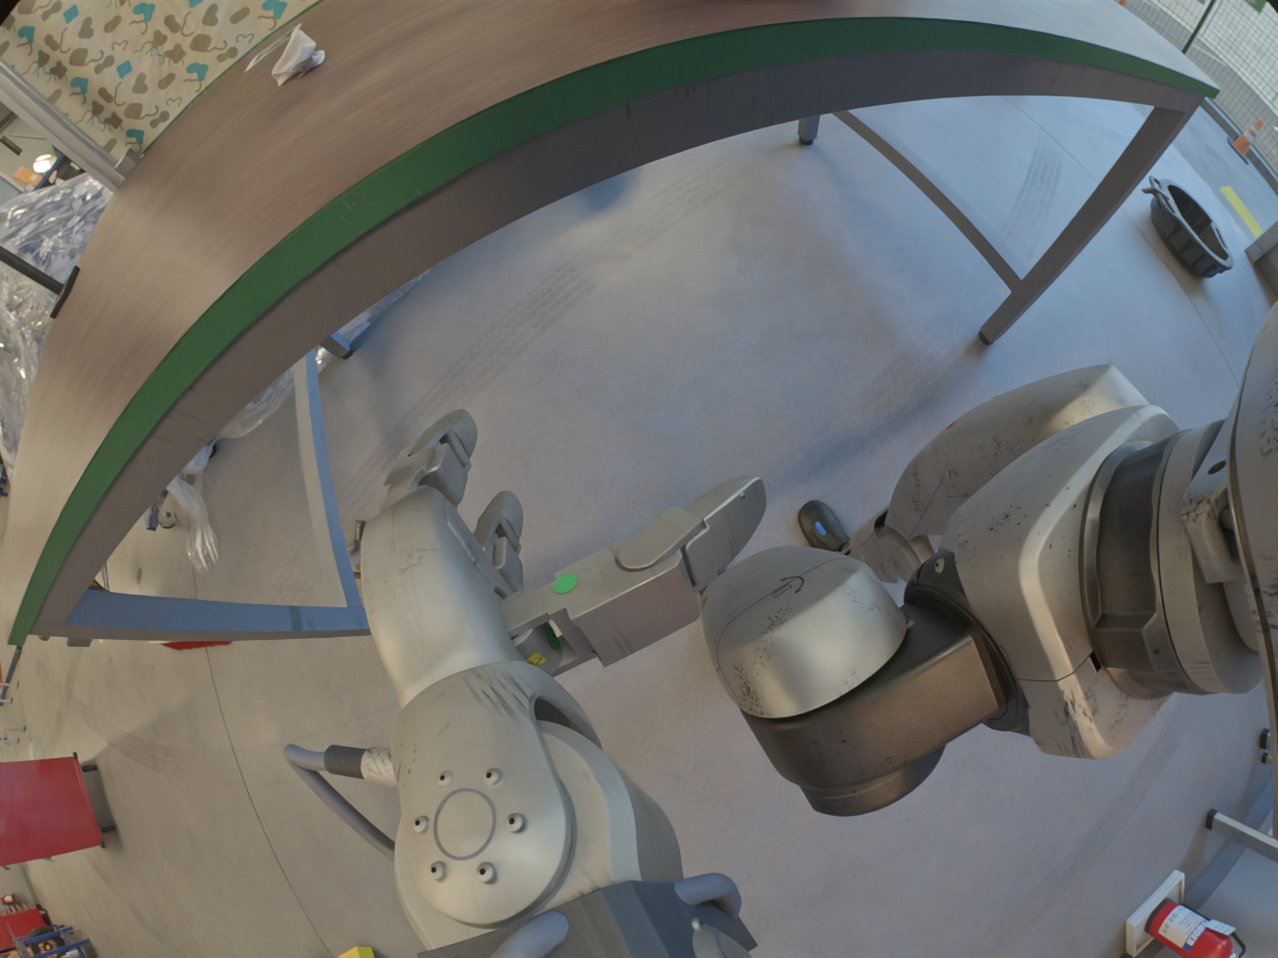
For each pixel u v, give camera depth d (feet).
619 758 2.690
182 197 0.599
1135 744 2.037
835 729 0.515
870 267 3.157
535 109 0.437
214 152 0.630
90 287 0.699
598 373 3.254
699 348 3.189
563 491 3.104
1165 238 2.726
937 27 0.402
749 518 0.500
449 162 0.457
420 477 0.551
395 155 0.413
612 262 3.461
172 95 1.017
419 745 0.268
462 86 0.435
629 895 0.175
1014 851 2.087
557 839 0.211
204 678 3.273
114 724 3.429
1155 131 0.766
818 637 0.558
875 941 2.112
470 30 0.499
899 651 0.540
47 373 0.676
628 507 3.020
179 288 0.465
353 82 0.526
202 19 0.748
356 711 2.983
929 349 2.956
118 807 3.167
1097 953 1.519
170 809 3.035
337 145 0.456
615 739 2.720
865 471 2.851
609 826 0.224
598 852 0.212
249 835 2.859
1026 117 3.390
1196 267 2.482
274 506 3.491
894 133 3.472
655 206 3.546
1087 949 1.578
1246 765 1.508
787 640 0.572
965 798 2.279
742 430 3.022
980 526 0.460
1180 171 2.927
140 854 2.958
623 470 3.076
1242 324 2.384
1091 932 1.633
